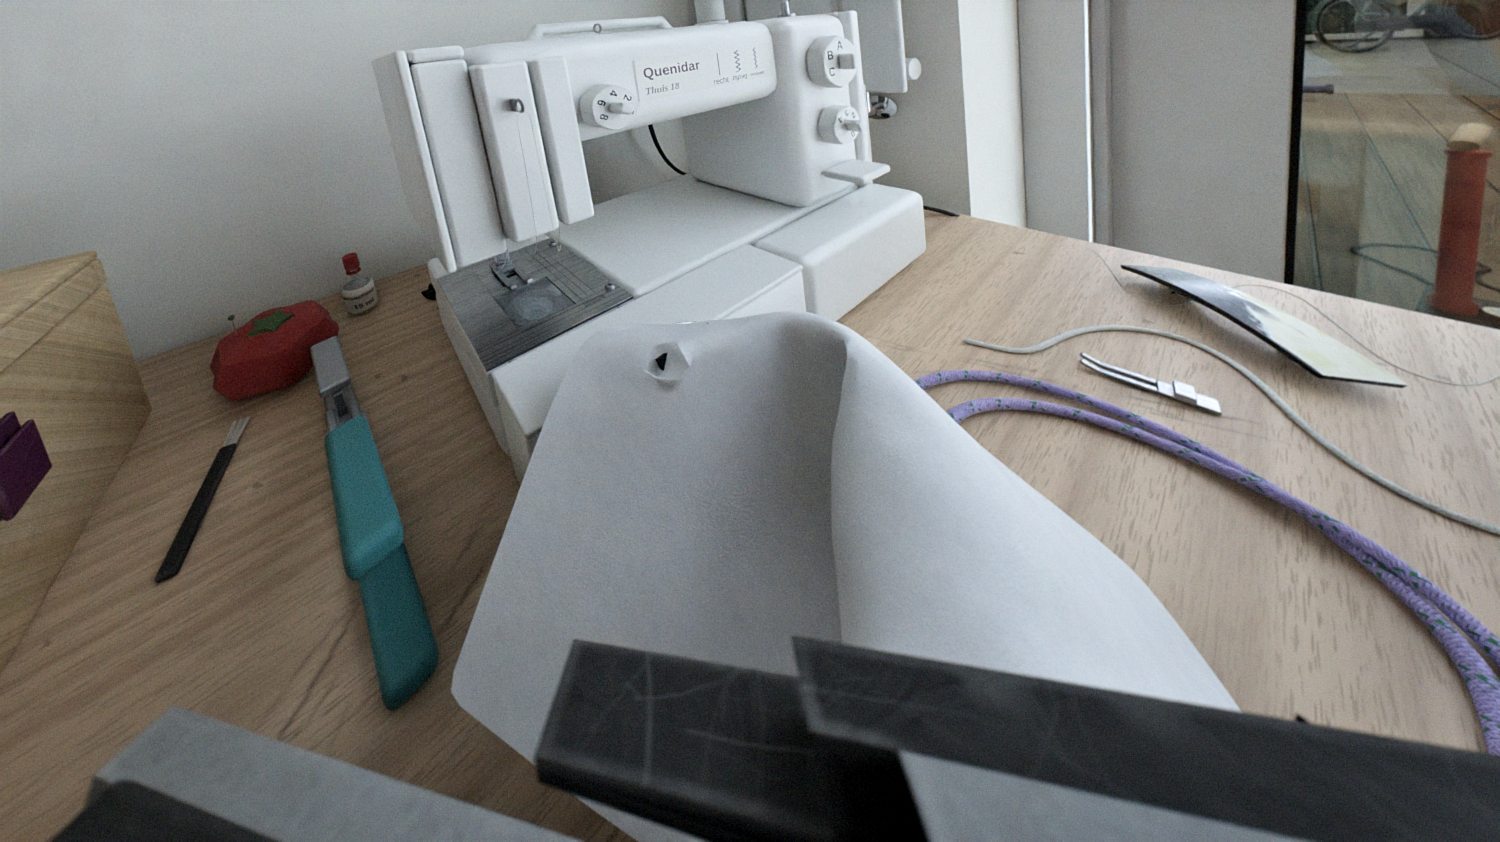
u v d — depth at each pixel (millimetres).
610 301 226
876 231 283
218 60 332
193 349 316
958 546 87
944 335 250
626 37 237
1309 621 125
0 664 145
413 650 134
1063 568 93
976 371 218
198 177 327
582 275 255
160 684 138
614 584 117
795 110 299
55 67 288
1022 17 489
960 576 83
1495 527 139
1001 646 74
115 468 217
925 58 432
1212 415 187
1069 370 217
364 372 272
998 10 458
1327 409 184
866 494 99
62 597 166
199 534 183
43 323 197
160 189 316
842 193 340
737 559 119
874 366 124
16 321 184
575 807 107
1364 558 134
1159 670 92
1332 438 173
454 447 212
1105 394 202
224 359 256
